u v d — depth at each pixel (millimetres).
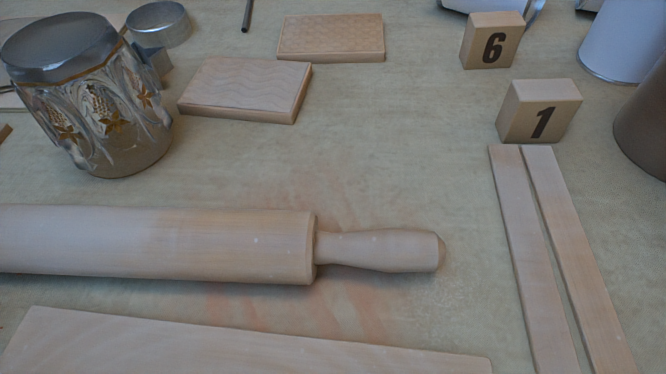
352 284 261
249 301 257
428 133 345
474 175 313
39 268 249
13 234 243
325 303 253
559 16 455
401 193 306
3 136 367
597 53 371
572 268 254
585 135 334
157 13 481
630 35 339
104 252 238
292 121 357
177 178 327
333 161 330
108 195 319
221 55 439
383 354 221
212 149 346
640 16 326
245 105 362
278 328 245
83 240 239
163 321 240
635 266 258
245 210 251
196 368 222
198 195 315
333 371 217
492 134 340
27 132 374
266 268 232
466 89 380
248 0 500
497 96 371
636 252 264
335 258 243
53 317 245
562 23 445
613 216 283
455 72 398
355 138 346
